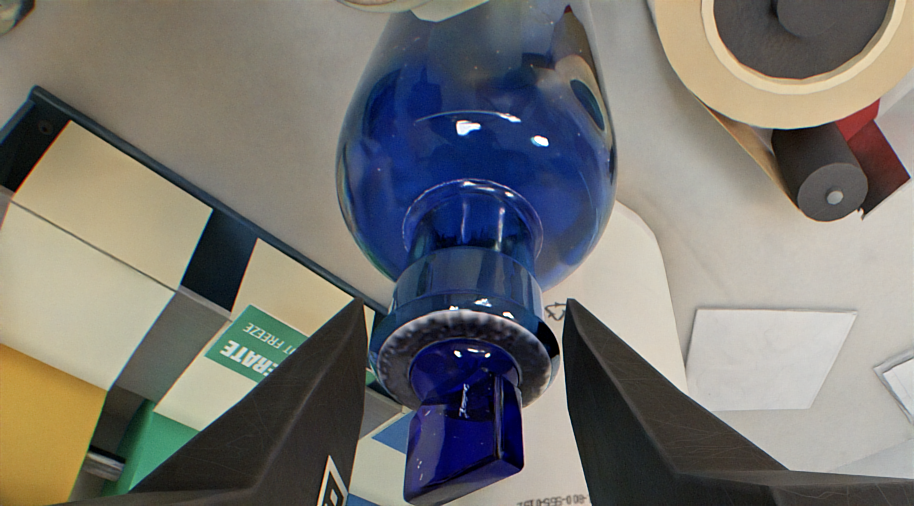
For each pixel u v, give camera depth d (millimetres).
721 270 369
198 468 66
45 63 179
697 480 74
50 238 191
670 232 339
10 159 197
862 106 222
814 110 223
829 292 395
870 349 454
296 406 79
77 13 167
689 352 429
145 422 304
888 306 412
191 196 249
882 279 388
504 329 111
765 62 207
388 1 69
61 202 190
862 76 210
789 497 60
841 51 204
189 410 306
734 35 196
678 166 300
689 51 197
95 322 236
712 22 188
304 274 304
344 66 224
